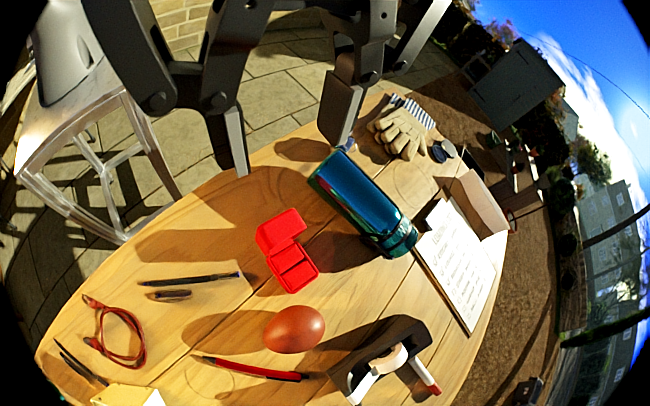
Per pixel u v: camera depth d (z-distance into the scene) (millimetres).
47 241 323
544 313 2073
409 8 67
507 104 3387
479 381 1068
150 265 190
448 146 572
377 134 444
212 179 274
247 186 294
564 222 3836
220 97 53
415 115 530
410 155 429
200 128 1069
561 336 2396
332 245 311
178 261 211
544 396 1318
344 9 52
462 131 2625
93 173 647
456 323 341
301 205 318
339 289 286
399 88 2282
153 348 143
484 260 451
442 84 3242
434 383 247
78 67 139
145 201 781
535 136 4853
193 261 220
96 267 515
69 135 163
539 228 3073
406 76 2582
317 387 206
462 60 5313
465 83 4415
